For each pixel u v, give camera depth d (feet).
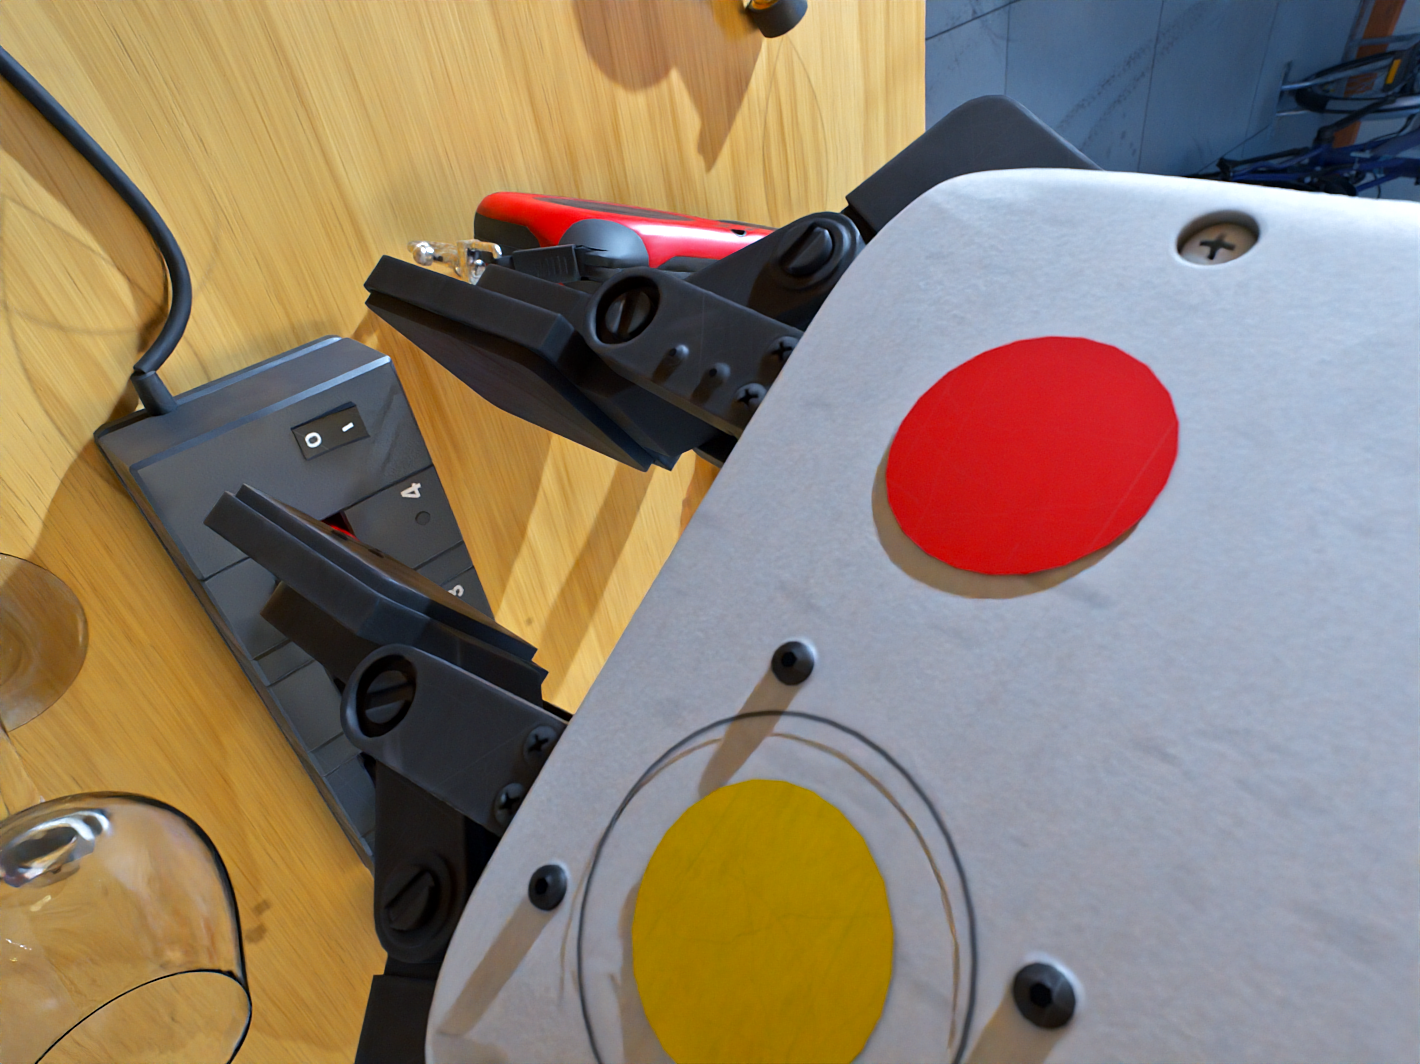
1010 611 0.219
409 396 1.151
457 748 0.321
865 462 0.257
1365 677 0.183
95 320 0.914
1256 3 8.510
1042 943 0.190
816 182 1.492
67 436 0.932
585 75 1.161
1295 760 0.182
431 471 1.051
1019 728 0.207
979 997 0.192
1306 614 0.191
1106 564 0.213
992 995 0.191
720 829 0.234
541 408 0.443
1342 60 10.142
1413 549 0.189
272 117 0.952
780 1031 0.209
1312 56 9.674
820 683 0.235
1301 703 0.185
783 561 0.258
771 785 0.231
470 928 0.267
